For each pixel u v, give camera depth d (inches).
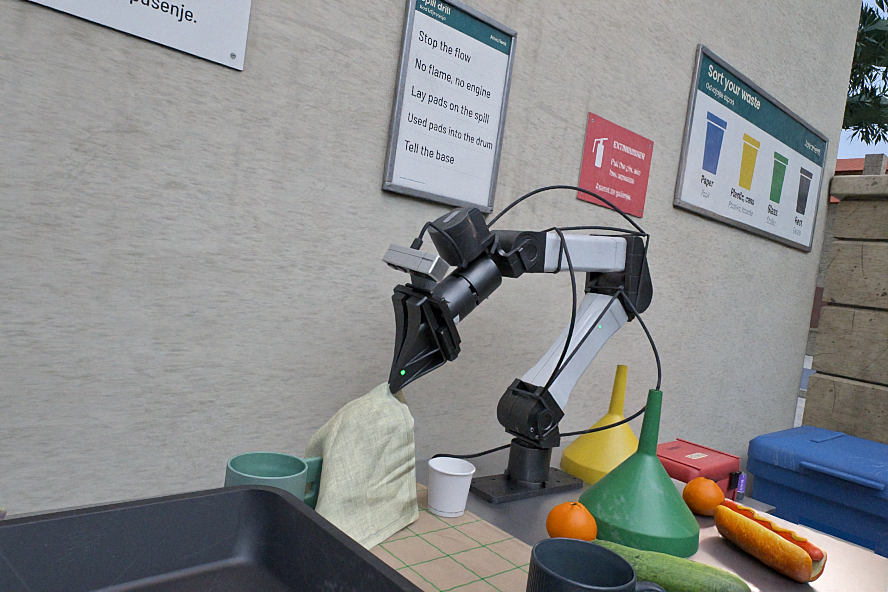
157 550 21.16
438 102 38.18
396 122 36.09
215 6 28.96
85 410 27.51
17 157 24.79
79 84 25.88
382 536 26.70
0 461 25.65
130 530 20.60
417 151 37.57
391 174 36.30
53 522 19.10
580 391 52.18
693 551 29.86
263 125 31.30
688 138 57.96
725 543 31.86
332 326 35.40
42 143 25.28
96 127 26.47
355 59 34.30
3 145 24.44
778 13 68.18
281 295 33.08
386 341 38.07
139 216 28.01
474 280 30.85
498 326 44.55
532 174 44.98
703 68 58.57
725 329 69.00
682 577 24.27
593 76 48.24
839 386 82.53
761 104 67.58
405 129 36.79
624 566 19.45
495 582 24.41
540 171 45.51
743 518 31.09
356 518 26.01
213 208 30.15
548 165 46.02
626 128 51.97
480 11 39.85
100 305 27.40
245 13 29.91
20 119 24.70
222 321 31.13
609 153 50.61
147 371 29.05
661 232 57.63
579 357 36.48
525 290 46.01
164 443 29.97
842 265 83.44
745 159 66.64
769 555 28.91
